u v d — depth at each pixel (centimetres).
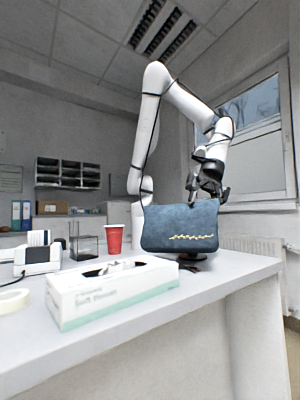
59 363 22.4
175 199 248.5
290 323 140.8
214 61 201.4
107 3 163.1
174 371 56.1
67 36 191.2
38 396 37.5
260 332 62.0
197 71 220.8
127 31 186.5
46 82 225.0
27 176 225.5
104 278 31.1
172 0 161.7
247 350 65.5
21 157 223.6
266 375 60.7
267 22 159.4
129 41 200.4
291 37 145.0
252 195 175.8
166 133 266.7
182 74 241.8
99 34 189.3
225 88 199.2
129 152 307.6
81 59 218.5
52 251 50.9
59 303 26.0
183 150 244.6
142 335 51.0
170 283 37.6
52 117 246.0
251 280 47.0
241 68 176.3
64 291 26.2
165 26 183.2
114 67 231.0
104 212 240.6
